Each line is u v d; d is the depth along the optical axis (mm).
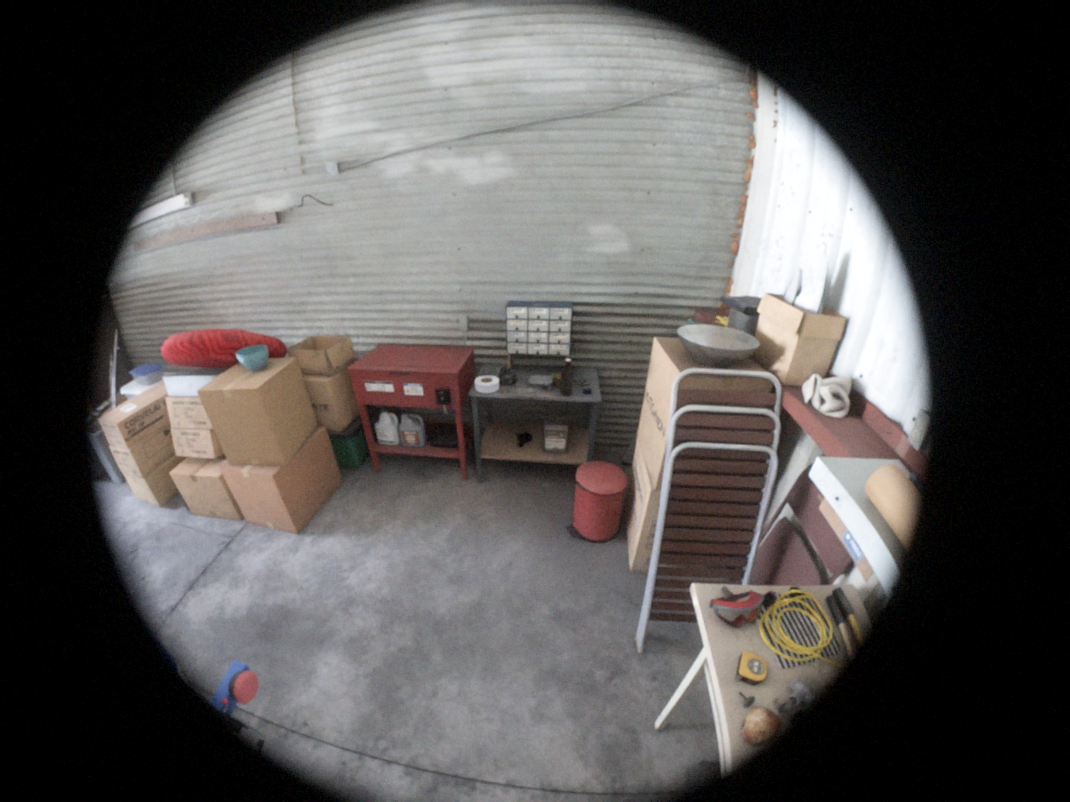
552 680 1543
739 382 1409
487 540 2261
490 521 2398
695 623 1739
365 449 2973
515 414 3038
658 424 1691
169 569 1987
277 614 1801
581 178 2137
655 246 2276
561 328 2392
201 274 2790
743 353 1377
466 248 2440
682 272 2313
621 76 1837
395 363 2461
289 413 2175
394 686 1518
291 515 2227
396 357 2560
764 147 1755
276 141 2221
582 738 1328
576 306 2543
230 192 2432
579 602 1883
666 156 2001
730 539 1479
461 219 2357
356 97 2059
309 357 2492
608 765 1231
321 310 2813
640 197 2148
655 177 2079
